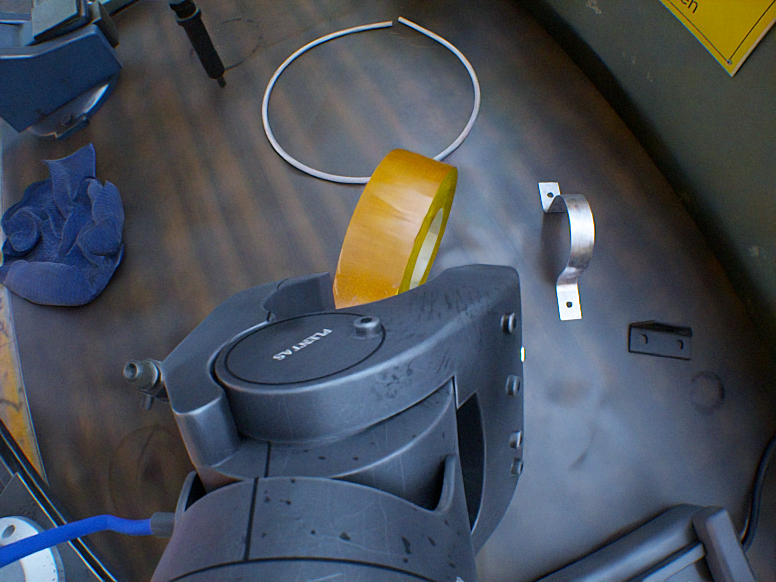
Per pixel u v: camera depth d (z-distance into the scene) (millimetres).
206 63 459
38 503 340
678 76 415
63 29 432
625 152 461
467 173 460
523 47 508
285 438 96
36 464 1247
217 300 436
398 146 473
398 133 478
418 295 133
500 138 471
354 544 67
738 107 360
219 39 539
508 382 140
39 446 401
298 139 483
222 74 484
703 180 455
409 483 94
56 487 388
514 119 477
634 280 421
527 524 365
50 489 388
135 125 507
